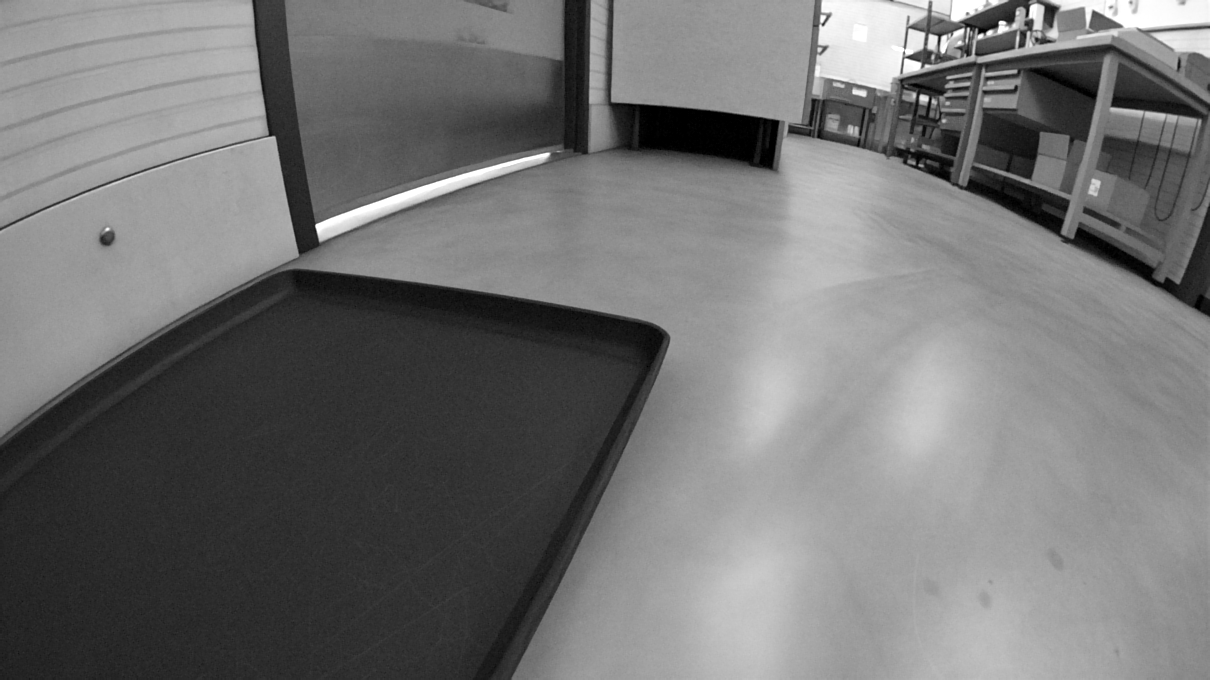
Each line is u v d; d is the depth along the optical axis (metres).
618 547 0.171
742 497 0.190
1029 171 2.118
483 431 0.220
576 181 0.799
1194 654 0.079
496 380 0.255
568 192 0.708
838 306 0.363
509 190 0.725
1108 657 0.099
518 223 0.542
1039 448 0.209
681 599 0.152
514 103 0.888
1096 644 0.106
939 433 0.223
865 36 4.785
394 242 0.492
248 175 0.374
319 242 0.499
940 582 0.147
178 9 0.241
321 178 0.524
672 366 0.275
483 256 0.439
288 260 0.456
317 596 0.145
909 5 4.154
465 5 0.640
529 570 0.159
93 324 0.272
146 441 0.208
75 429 0.213
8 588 0.120
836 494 0.190
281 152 0.407
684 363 0.278
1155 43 0.518
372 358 0.275
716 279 0.397
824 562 0.161
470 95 0.746
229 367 0.271
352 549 0.163
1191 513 0.143
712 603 0.150
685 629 0.143
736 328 0.319
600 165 0.994
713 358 0.284
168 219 0.312
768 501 0.188
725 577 0.159
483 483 0.193
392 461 0.202
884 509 0.180
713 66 1.053
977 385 0.266
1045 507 0.170
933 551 0.159
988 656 0.117
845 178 1.275
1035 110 1.379
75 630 0.115
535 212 0.590
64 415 0.207
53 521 0.155
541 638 0.141
